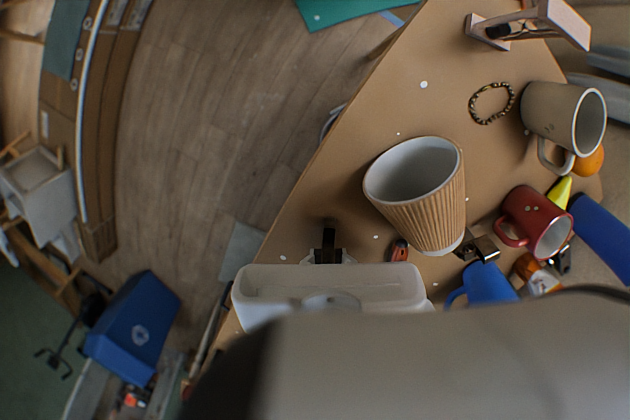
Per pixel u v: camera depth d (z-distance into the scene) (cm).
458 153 17.5
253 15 64.0
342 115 22.6
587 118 14.4
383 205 19.1
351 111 22.2
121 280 155.5
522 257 35.1
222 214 117.1
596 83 27.2
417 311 5.1
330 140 24.0
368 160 25.4
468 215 29.9
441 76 19.7
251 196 111.6
